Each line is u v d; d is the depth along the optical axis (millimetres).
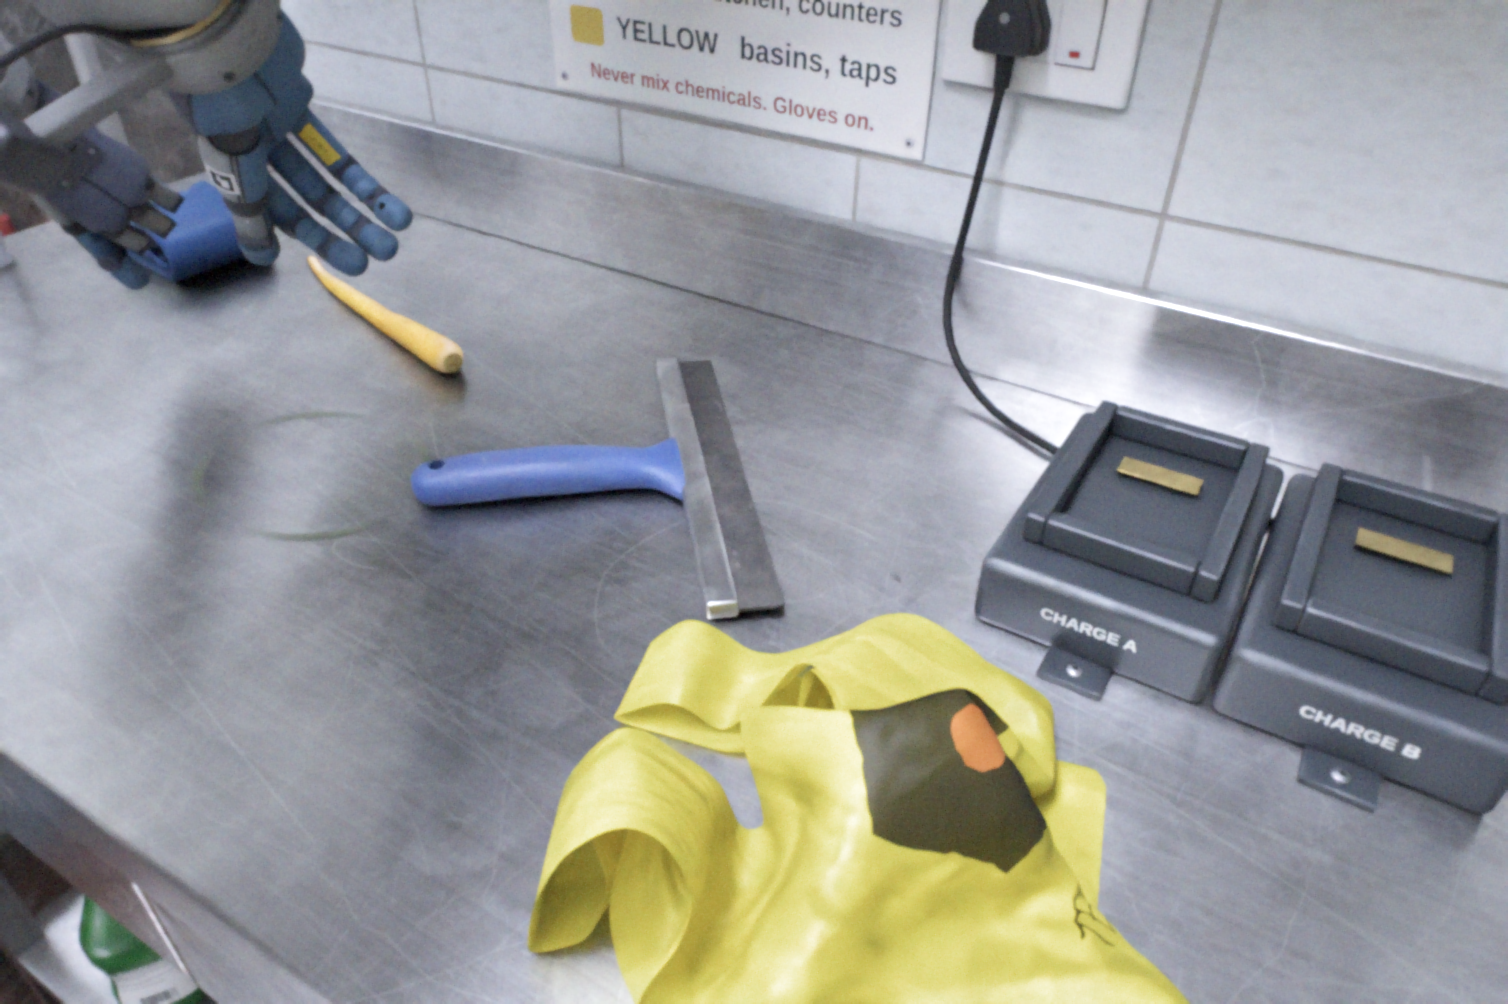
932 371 705
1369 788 426
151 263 810
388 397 670
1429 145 528
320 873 393
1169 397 639
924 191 685
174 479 595
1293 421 607
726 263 767
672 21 716
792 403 670
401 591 521
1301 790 429
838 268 718
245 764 434
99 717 453
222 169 432
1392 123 531
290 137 958
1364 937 377
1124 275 643
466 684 471
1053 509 492
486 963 365
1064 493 504
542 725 452
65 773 429
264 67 399
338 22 889
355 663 481
